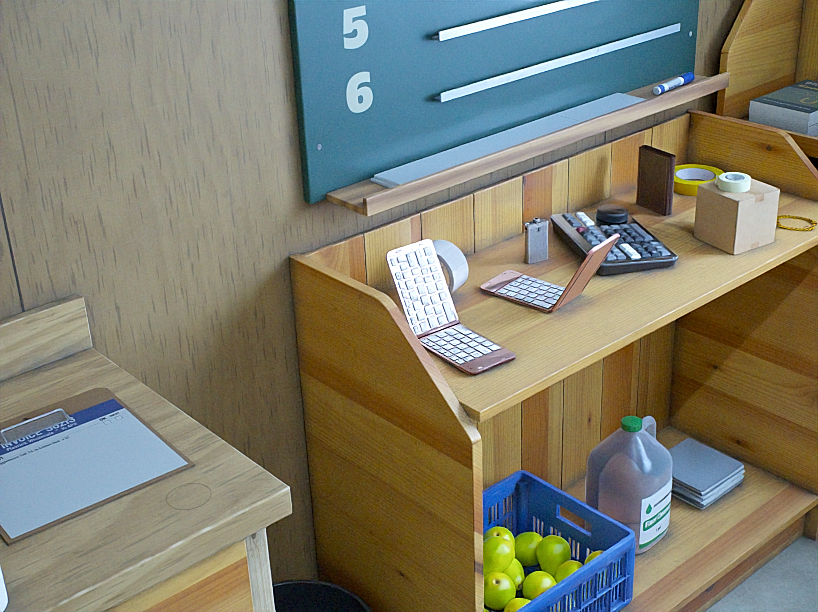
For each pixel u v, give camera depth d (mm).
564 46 2134
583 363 1788
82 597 1190
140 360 1752
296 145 1820
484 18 1978
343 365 1858
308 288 1863
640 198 2318
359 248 1958
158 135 1652
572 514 2516
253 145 1766
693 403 2732
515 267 2089
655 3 2270
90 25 1533
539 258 2105
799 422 2517
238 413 1914
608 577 2169
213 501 1319
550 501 2332
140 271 1703
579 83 2195
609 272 2035
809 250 2358
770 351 2514
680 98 2244
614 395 2616
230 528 1297
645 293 1974
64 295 1632
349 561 2055
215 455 1403
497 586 2174
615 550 2141
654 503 2348
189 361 1814
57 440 1441
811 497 2536
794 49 2597
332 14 1765
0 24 1454
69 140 1564
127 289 1698
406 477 1824
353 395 1865
